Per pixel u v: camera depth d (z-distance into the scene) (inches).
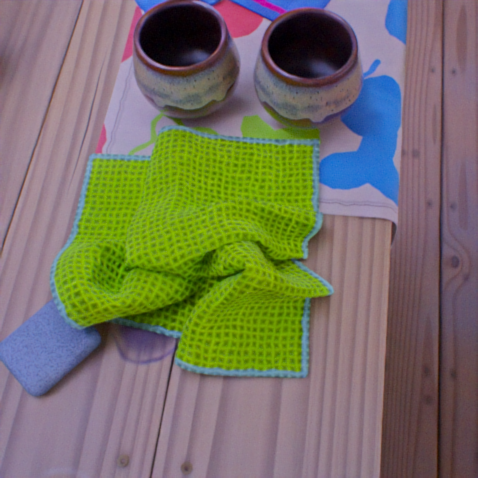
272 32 19.23
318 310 18.04
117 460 16.51
